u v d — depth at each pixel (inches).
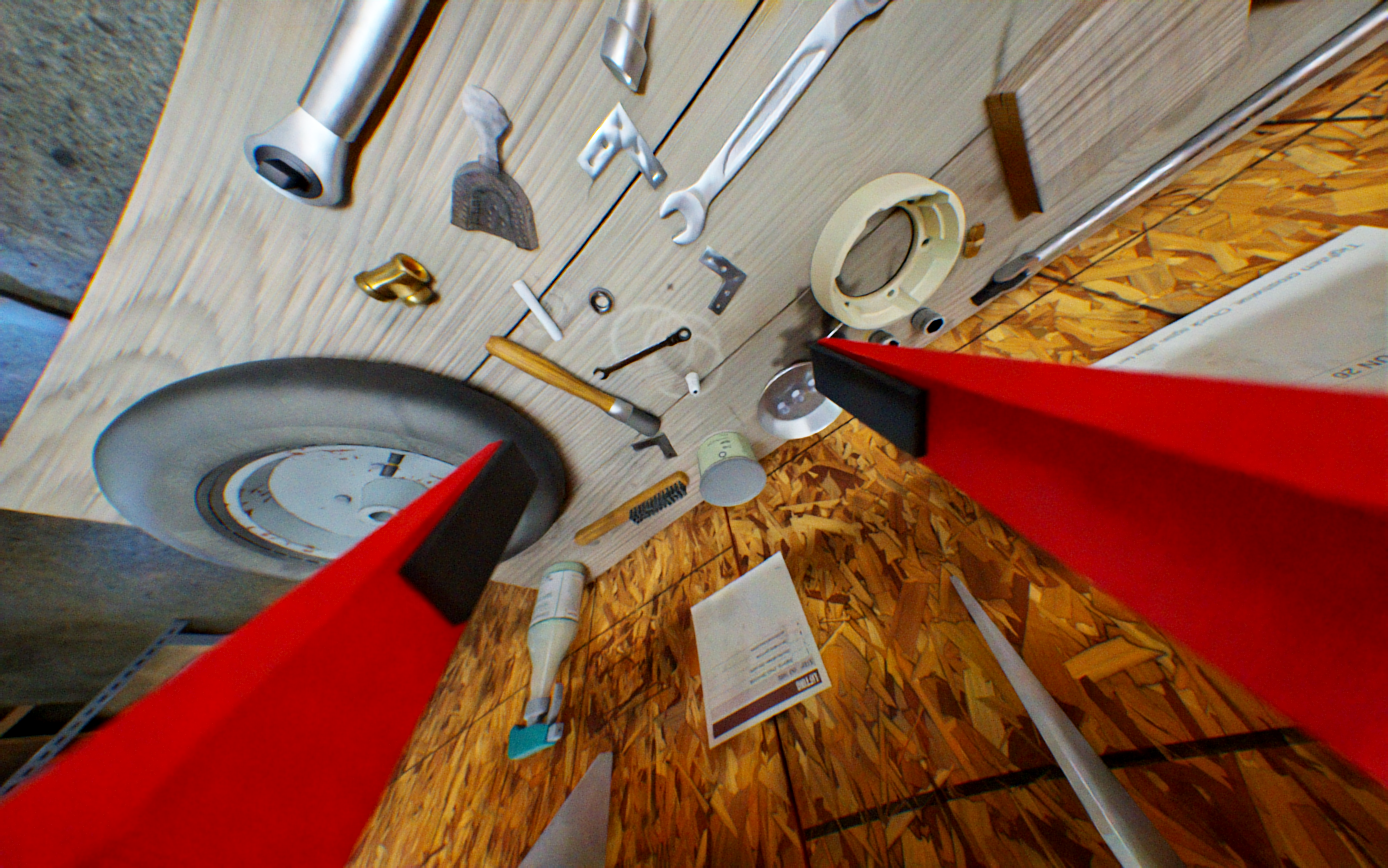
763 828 16.93
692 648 23.45
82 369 16.05
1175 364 15.89
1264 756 11.25
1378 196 15.60
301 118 11.92
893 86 14.34
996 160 16.68
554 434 21.59
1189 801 11.51
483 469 2.43
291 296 15.29
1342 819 10.49
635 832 20.57
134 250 14.01
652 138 13.79
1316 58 16.49
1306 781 10.87
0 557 61.41
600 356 18.83
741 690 20.01
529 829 25.31
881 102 14.54
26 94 35.24
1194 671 12.31
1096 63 14.04
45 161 37.47
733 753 19.01
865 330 20.88
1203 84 15.24
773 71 13.38
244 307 15.35
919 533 18.20
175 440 14.67
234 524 17.78
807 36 12.72
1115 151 16.00
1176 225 18.76
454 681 41.97
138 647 78.69
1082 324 18.75
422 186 13.70
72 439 17.66
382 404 15.35
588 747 25.24
